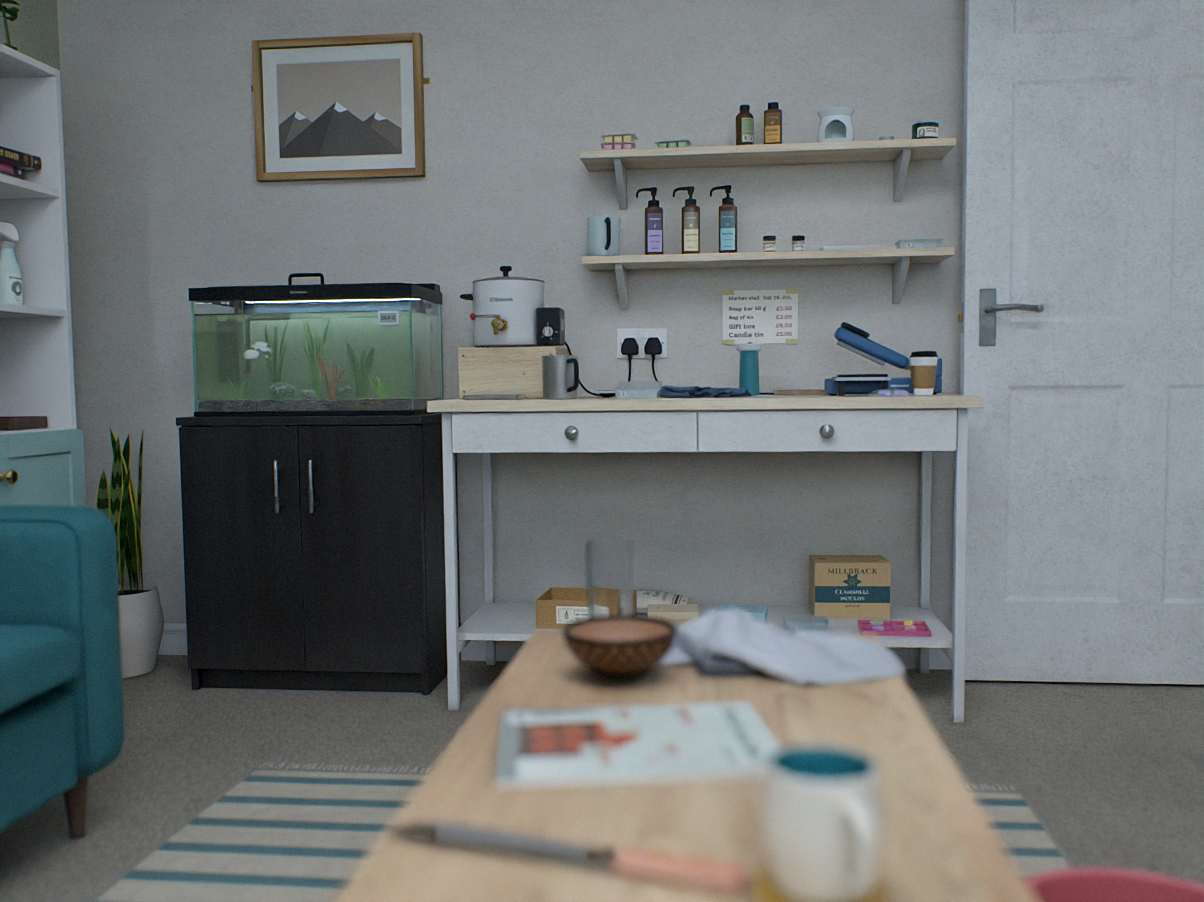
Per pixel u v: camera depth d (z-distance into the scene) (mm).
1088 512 2802
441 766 1038
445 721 2592
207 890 1733
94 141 3188
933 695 2760
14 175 2631
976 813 913
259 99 3091
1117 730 2473
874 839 696
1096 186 2741
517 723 1145
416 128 3046
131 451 3246
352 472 2770
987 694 2764
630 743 1078
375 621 2793
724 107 2976
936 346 2959
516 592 3144
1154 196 2726
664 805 937
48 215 2697
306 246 3139
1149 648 2809
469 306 3097
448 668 2669
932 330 2957
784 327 2999
